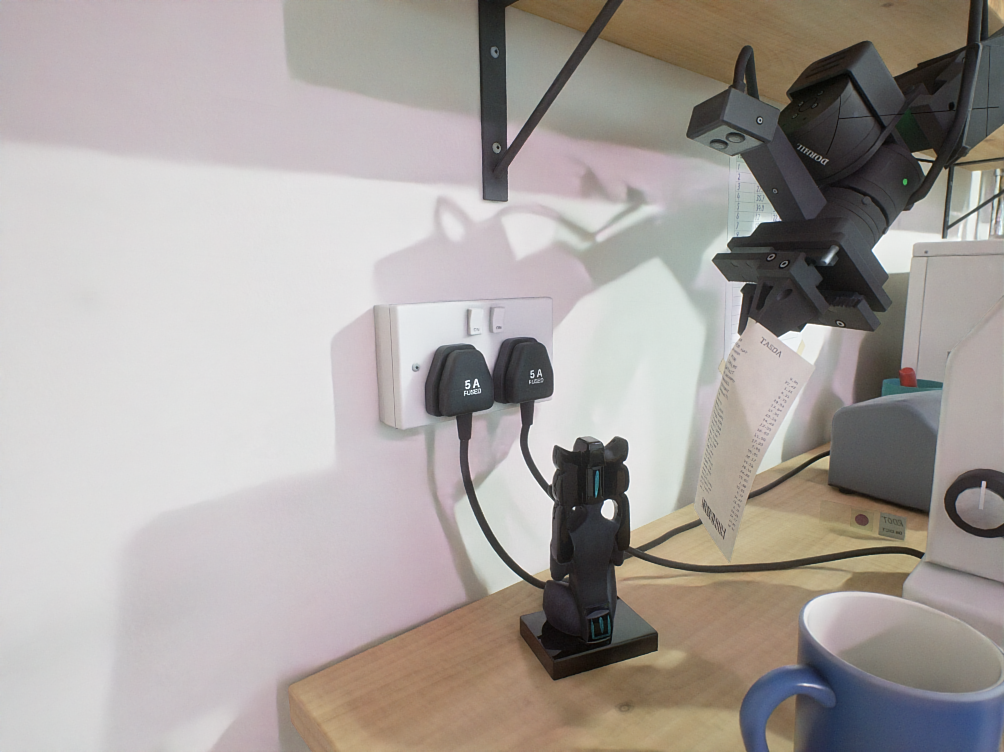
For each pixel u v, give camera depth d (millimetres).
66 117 303
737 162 709
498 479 522
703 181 670
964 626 284
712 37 540
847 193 424
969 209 1351
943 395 427
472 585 516
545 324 490
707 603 482
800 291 408
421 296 450
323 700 379
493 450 514
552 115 514
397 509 458
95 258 318
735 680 391
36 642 320
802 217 426
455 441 487
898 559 550
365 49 400
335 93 391
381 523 450
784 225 441
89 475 327
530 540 556
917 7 485
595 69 541
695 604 481
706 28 520
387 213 424
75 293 314
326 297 402
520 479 539
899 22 514
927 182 423
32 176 297
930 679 300
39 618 320
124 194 323
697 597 491
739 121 390
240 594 388
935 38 551
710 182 679
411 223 438
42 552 318
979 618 385
